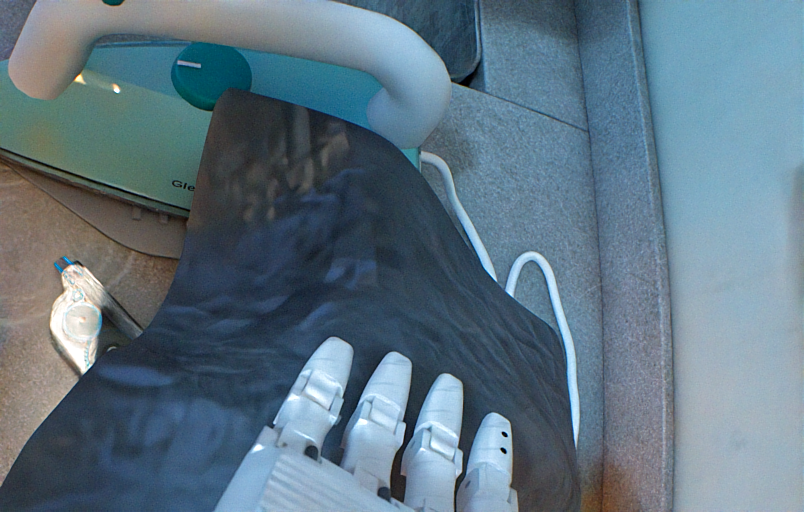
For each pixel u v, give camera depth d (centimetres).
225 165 31.9
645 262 42.6
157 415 26.9
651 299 42.2
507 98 45.2
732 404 37.2
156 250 37.8
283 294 31.1
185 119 30.7
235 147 31.4
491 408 28.7
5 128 32.1
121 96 29.7
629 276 44.2
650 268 42.1
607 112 45.0
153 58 29.6
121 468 25.9
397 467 24.9
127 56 29.3
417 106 29.5
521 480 29.2
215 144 31.2
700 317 39.5
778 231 33.2
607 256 46.3
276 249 32.2
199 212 32.9
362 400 20.1
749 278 35.5
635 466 43.8
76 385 27.8
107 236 37.1
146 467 25.8
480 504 18.4
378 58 26.3
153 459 26.0
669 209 41.5
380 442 17.9
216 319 31.8
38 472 25.4
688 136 39.2
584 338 46.7
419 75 27.4
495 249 44.5
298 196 32.3
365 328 28.1
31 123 31.4
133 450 26.3
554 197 46.2
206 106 30.1
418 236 32.3
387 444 18.0
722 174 36.8
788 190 32.4
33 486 25.3
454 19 47.5
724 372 37.7
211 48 29.7
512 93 45.3
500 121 44.9
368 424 18.4
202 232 33.2
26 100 30.1
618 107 43.8
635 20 41.9
